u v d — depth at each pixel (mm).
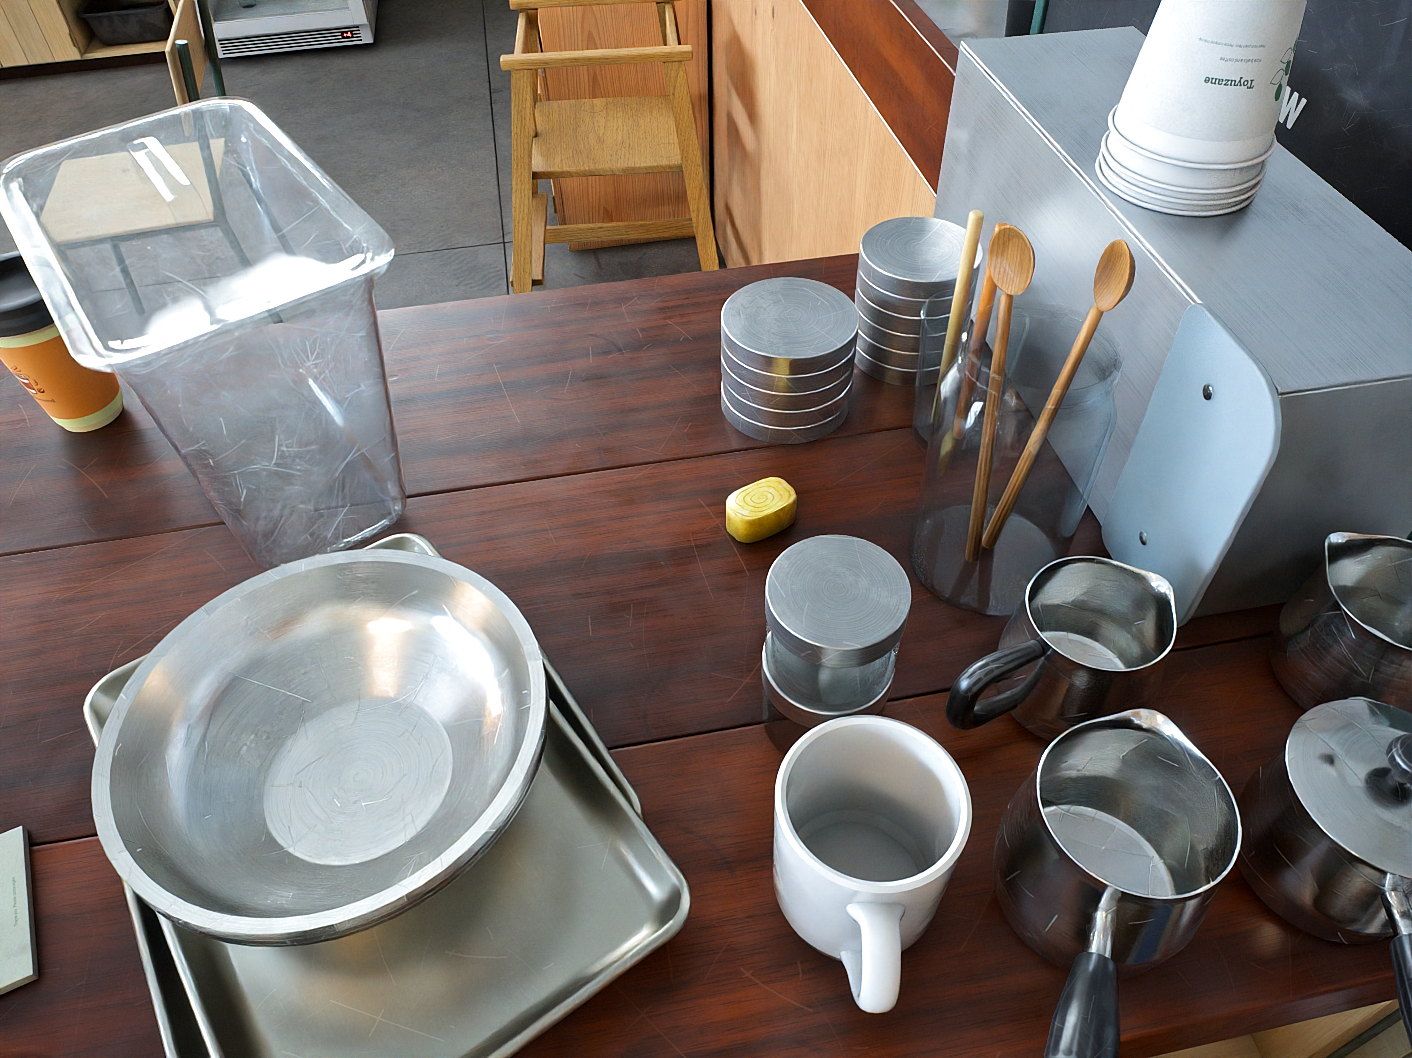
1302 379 470
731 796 524
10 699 573
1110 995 379
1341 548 545
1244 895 483
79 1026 451
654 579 626
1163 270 541
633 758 541
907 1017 448
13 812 524
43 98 3642
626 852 476
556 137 2235
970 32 1582
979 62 722
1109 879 488
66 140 3401
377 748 501
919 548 640
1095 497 651
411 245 2886
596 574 630
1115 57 722
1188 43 521
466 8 4141
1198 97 531
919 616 603
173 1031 430
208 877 430
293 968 445
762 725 554
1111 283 510
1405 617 568
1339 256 541
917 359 732
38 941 477
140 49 3742
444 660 516
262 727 500
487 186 3111
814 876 405
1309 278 527
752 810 519
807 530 652
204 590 627
